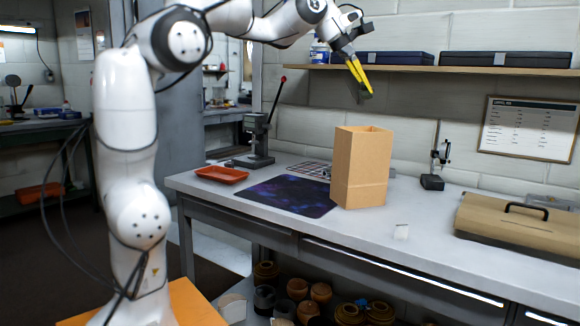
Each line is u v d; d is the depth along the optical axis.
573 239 0.750
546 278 0.707
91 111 2.966
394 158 1.482
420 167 1.422
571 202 1.080
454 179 1.353
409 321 1.601
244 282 1.811
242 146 5.226
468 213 0.887
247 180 1.315
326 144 1.662
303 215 1.000
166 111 3.044
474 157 1.295
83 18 2.709
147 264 0.659
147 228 0.571
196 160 3.486
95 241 2.571
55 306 1.838
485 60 1.012
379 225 0.950
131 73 0.570
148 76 0.603
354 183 1.035
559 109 1.104
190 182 1.268
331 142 1.643
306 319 1.463
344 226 0.937
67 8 2.851
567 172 1.134
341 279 1.782
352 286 1.750
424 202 1.139
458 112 1.294
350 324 1.395
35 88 3.006
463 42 1.233
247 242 2.651
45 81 3.063
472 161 1.302
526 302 0.674
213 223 1.248
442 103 1.320
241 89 5.266
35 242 2.515
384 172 1.064
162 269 0.701
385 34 1.389
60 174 3.322
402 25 1.344
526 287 0.674
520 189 1.226
